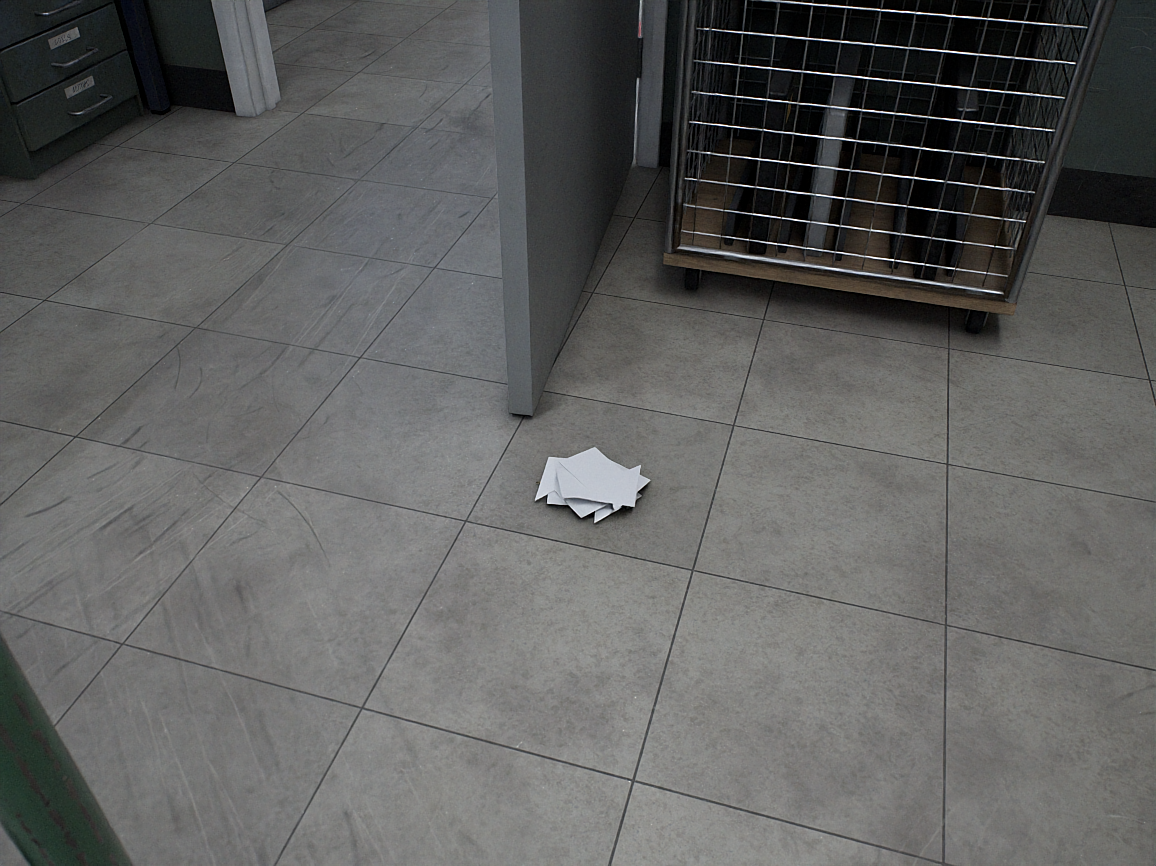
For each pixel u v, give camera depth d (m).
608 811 1.057
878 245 1.837
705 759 1.107
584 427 1.571
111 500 1.435
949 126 1.597
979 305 1.699
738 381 1.670
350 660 1.212
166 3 2.464
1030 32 1.919
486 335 1.777
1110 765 1.102
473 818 1.050
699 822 1.048
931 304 1.865
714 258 1.797
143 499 1.437
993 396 1.639
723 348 1.747
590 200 1.844
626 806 1.062
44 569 1.328
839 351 1.741
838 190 2.020
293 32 3.133
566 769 1.096
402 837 1.034
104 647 1.226
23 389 1.645
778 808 1.061
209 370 1.689
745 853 1.021
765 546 1.367
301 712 1.153
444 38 3.091
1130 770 1.098
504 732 1.133
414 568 1.332
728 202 1.975
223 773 1.091
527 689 1.179
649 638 1.240
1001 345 1.758
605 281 1.928
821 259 1.795
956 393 1.645
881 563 1.342
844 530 1.392
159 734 1.129
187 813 1.054
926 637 1.243
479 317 1.824
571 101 1.556
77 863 0.303
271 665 1.206
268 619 1.262
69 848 0.297
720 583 1.313
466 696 1.171
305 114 2.596
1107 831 1.041
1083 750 1.117
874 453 1.523
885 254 1.810
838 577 1.322
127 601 1.285
